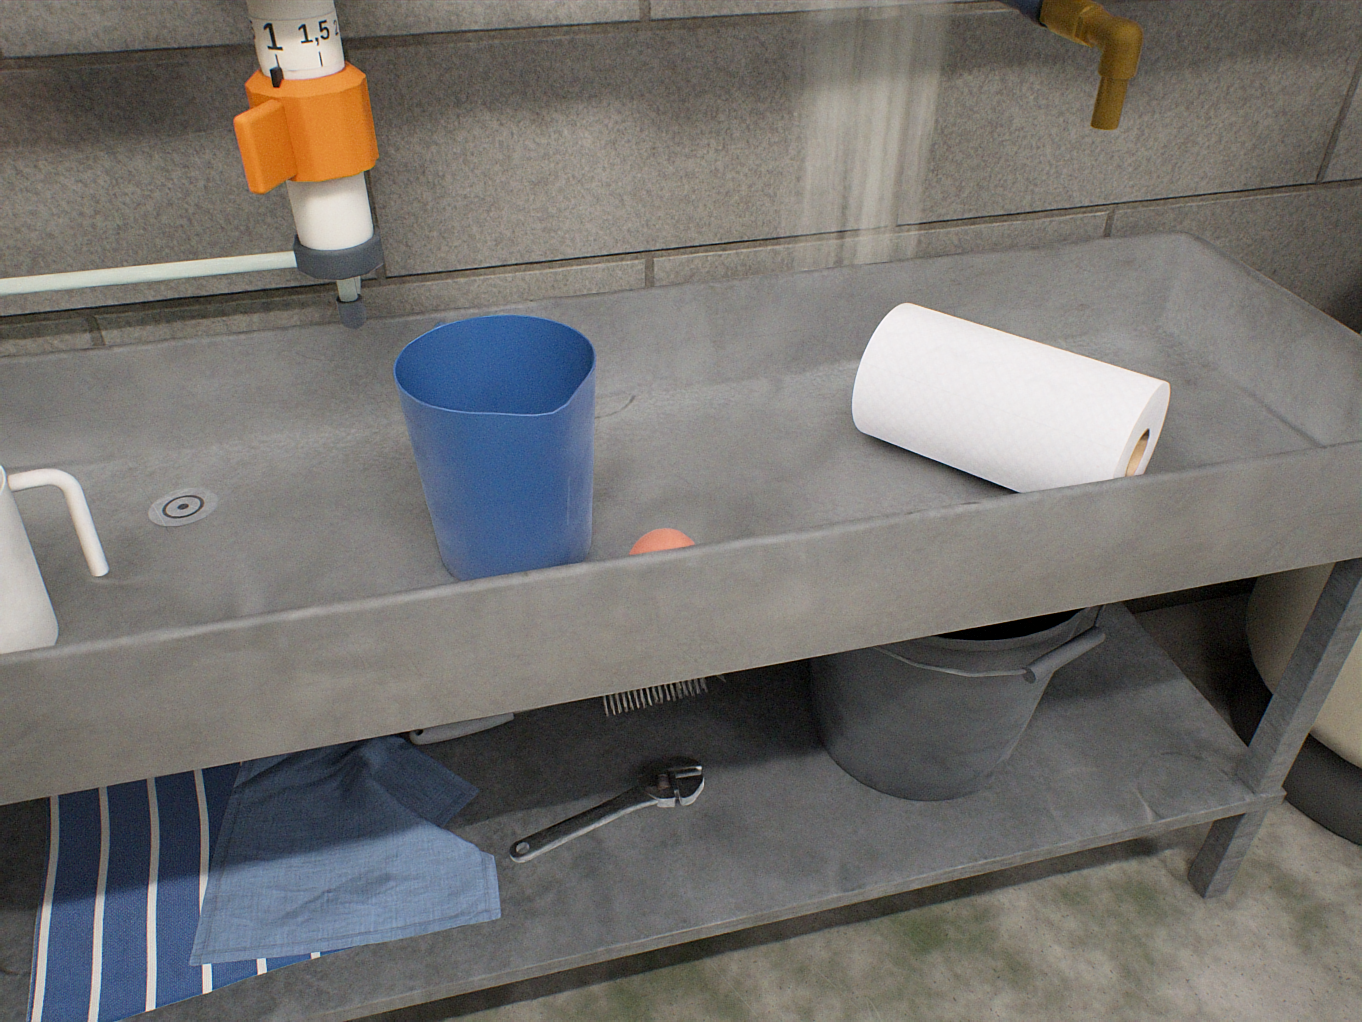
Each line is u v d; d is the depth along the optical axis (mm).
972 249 1149
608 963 1142
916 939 1164
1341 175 1211
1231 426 1032
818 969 1136
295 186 760
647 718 1177
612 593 711
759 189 1050
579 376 840
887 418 944
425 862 1024
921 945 1158
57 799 1088
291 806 1081
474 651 711
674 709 1187
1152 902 1200
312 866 1025
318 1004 919
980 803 1087
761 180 1045
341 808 1077
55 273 935
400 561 870
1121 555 814
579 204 1014
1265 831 1275
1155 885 1217
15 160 877
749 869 1025
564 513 805
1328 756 1258
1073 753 1138
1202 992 1116
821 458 988
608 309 1022
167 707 675
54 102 860
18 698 644
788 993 1115
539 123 962
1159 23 1051
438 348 833
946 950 1154
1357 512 853
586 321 1023
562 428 746
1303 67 1119
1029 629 1132
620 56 946
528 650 722
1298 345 1009
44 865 1027
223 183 926
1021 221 1143
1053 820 1070
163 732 686
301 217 775
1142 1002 1108
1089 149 1113
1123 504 781
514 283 1044
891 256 1129
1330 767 1259
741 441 1011
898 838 1053
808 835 1056
